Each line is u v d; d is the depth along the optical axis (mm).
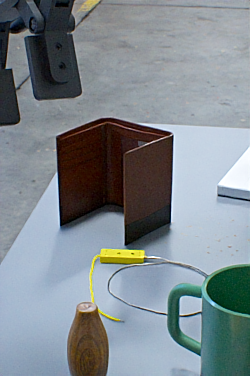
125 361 739
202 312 668
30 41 530
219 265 893
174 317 709
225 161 1153
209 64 4282
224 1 5706
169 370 726
